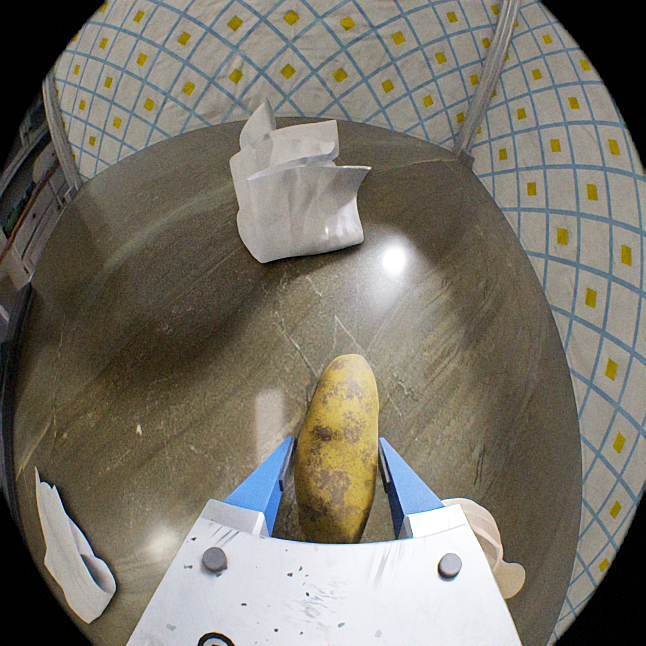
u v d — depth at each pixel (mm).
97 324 133
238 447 121
